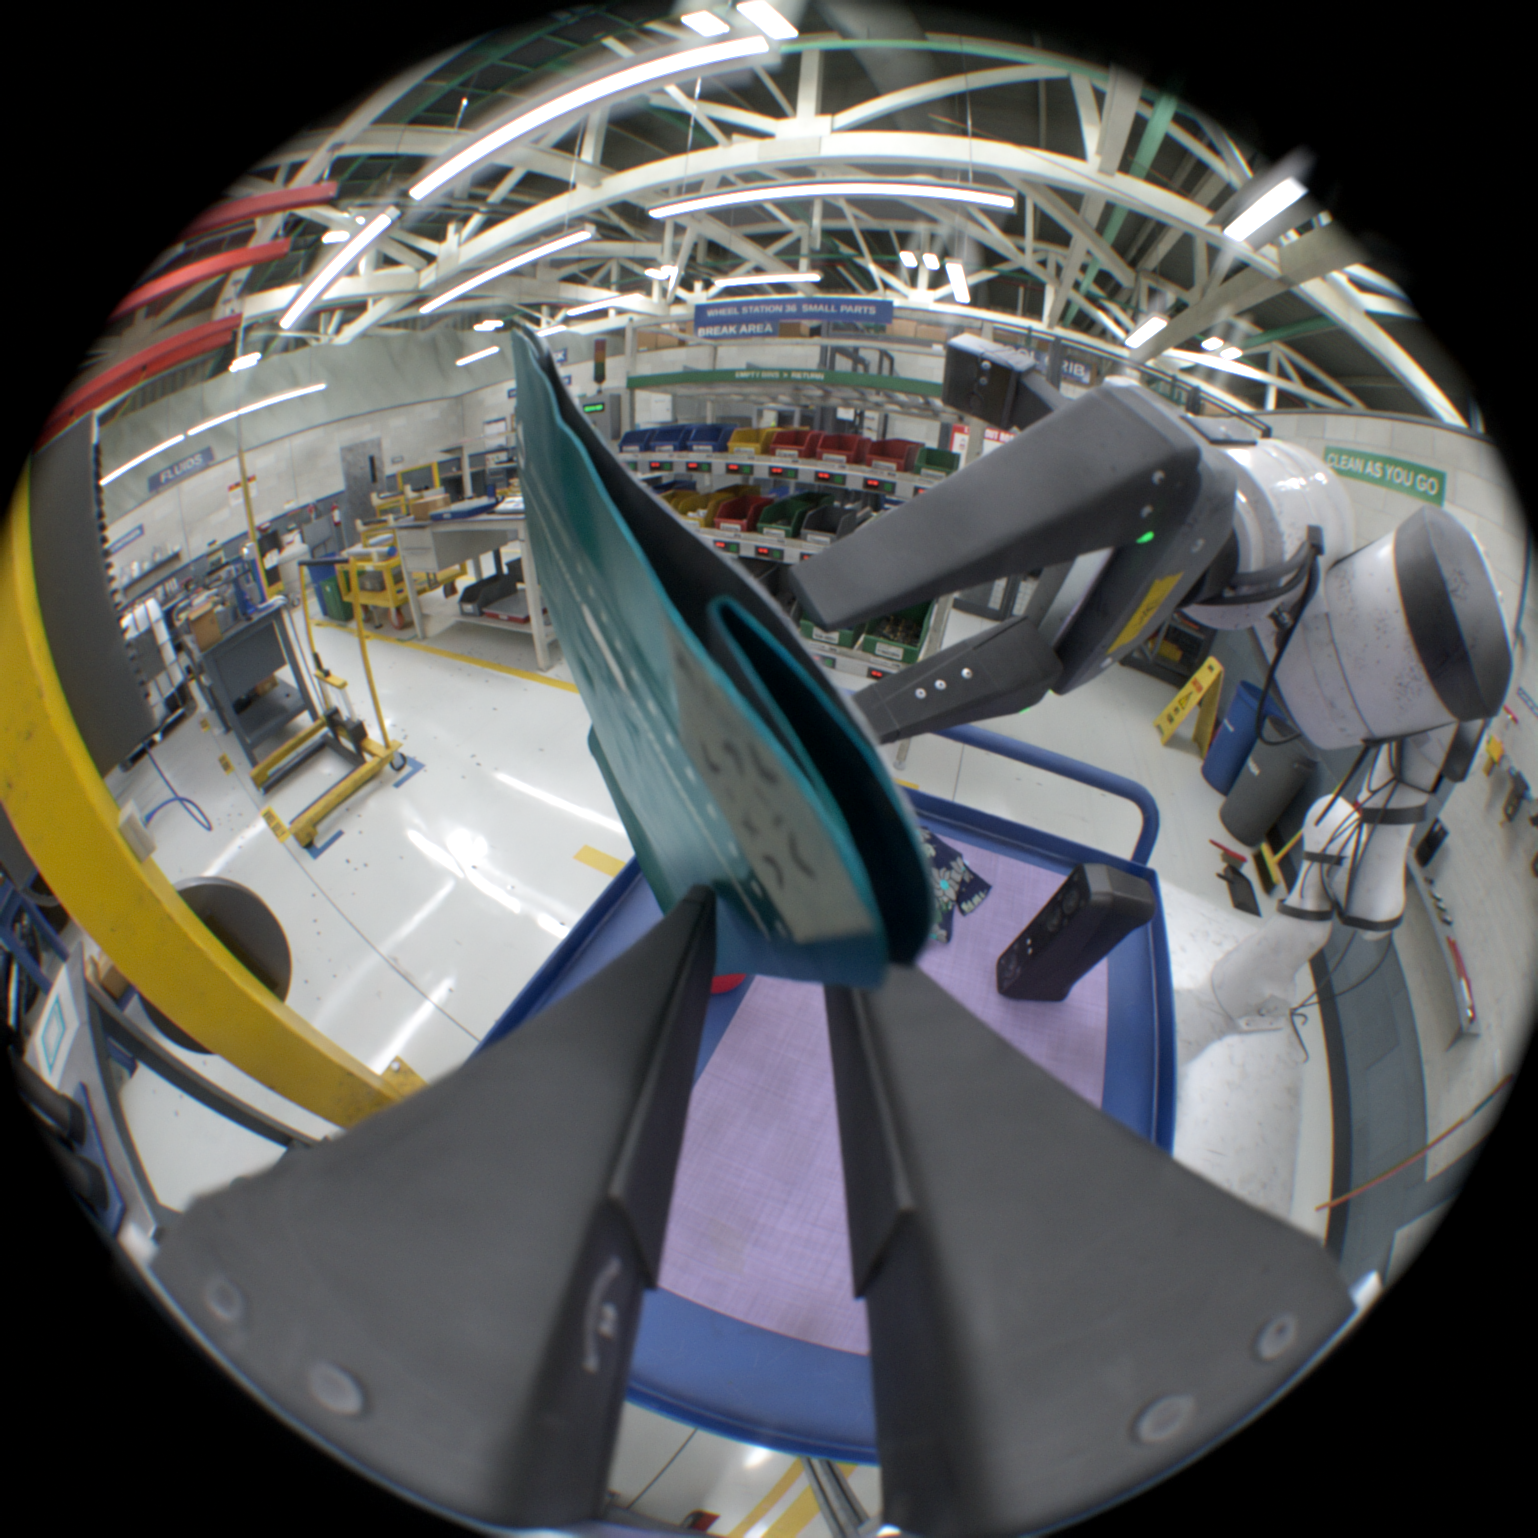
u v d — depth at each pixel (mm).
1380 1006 670
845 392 1805
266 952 611
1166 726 2509
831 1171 314
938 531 95
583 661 119
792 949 60
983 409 193
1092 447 79
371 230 962
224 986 411
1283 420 1428
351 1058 779
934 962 470
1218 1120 411
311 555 4252
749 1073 379
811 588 102
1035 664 175
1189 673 3136
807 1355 189
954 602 3790
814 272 3146
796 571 104
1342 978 963
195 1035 337
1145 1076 353
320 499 5342
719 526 1869
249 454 3577
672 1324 207
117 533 1755
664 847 145
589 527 58
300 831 1437
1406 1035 460
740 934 98
